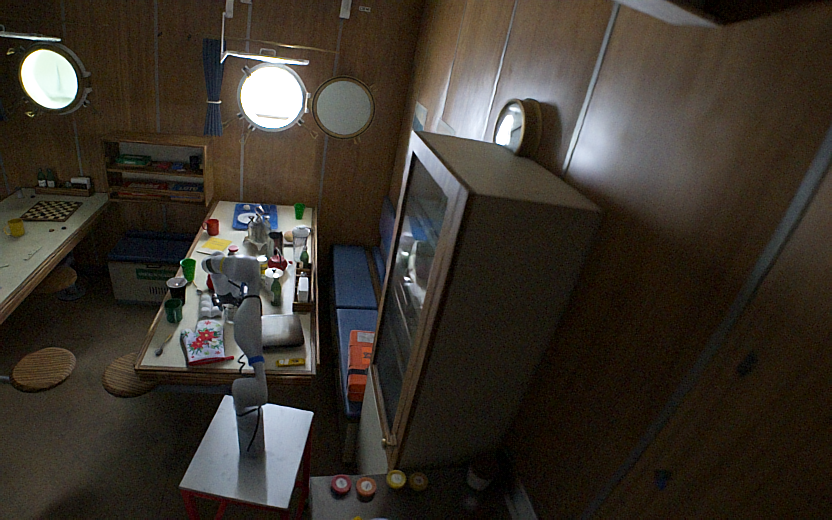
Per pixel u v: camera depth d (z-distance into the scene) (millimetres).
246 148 2861
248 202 3056
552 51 1153
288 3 2439
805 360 489
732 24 604
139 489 1754
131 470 1823
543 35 1200
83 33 2219
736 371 590
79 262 2969
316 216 2985
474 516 1137
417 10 2631
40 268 1876
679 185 723
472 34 1767
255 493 1233
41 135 2446
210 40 2366
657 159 777
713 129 650
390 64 2785
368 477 1190
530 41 1276
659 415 728
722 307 625
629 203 852
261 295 2105
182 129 2683
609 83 916
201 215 3031
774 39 536
